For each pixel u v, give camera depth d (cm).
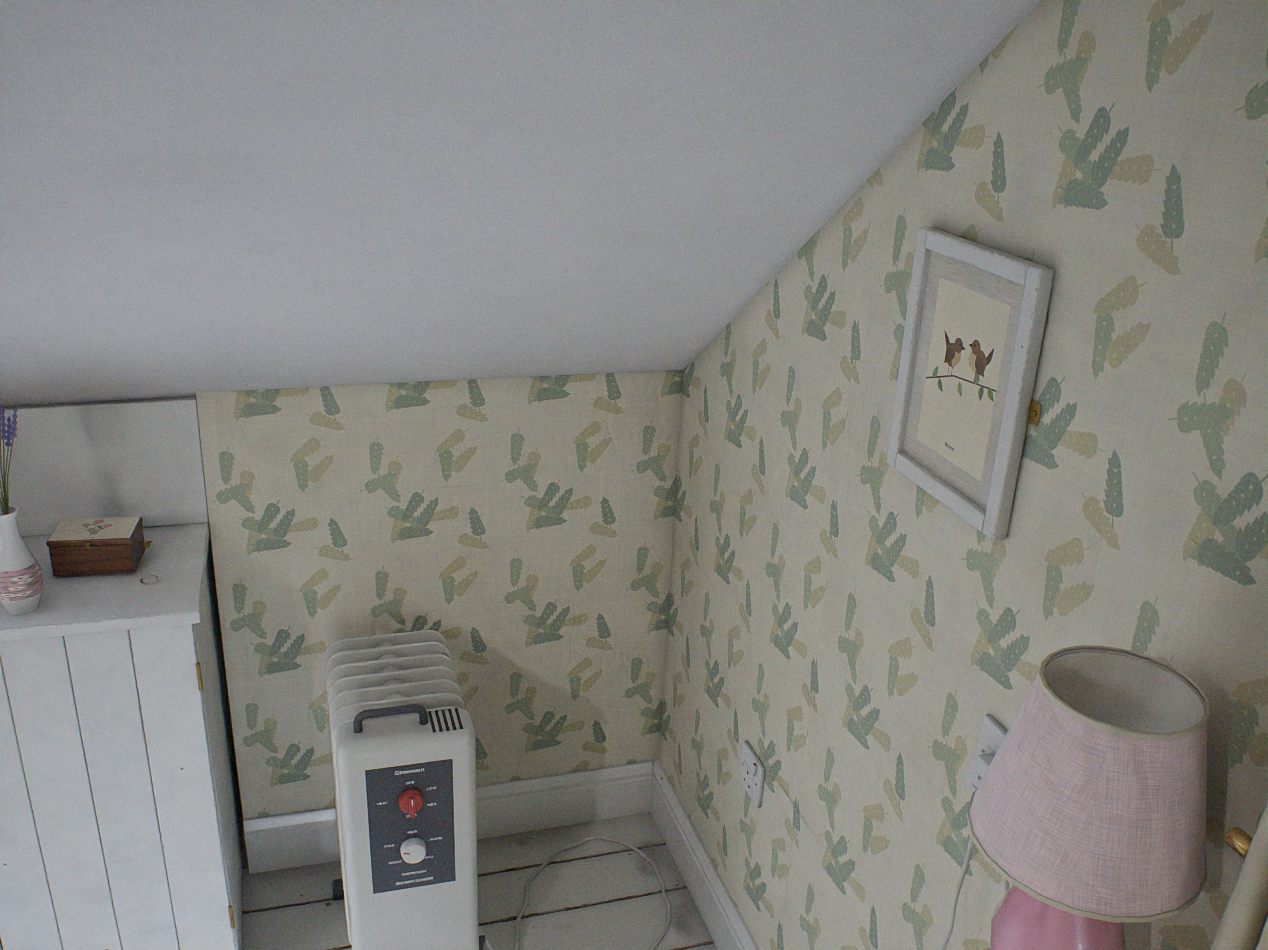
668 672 242.1
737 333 192.1
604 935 220.5
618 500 225.9
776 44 112.3
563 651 235.4
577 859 241.1
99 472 193.3
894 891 152.0
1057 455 113.3
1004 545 123.1
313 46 102.2
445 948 196.1
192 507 200.6
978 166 122.5
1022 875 89.7
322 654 219.1
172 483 197.9
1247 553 90.6
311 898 225.5
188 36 97.9
